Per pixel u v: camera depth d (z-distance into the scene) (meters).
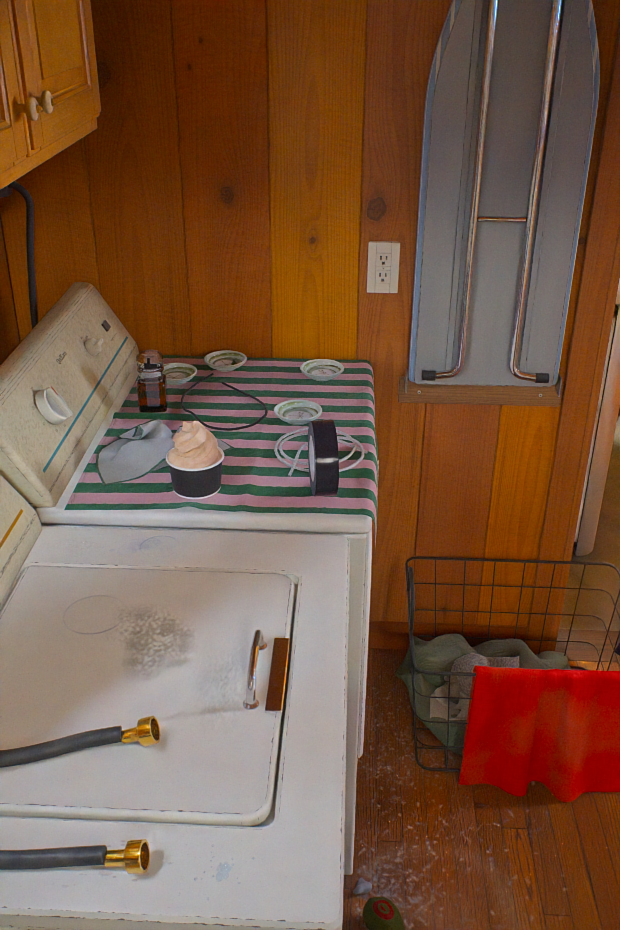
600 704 2.067
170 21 1.872
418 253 2.025
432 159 1.919
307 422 1.812
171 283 2.138
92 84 1.665
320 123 1.951
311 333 2.180
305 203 2.034
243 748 1.075
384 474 2.356
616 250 2.030
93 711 1.127
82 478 1.637
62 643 1.239
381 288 2.092
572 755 2.089
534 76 1.833
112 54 1.906
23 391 1.609
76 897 0.908
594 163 1.962
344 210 2.037
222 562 1.414
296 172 2.002
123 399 1.935
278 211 2.045
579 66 1.820
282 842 0.966
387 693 2.474
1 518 1.397
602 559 3.032
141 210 2.060
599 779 2.174
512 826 2.095
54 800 1.008
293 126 1.957
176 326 2.189
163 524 1.543
